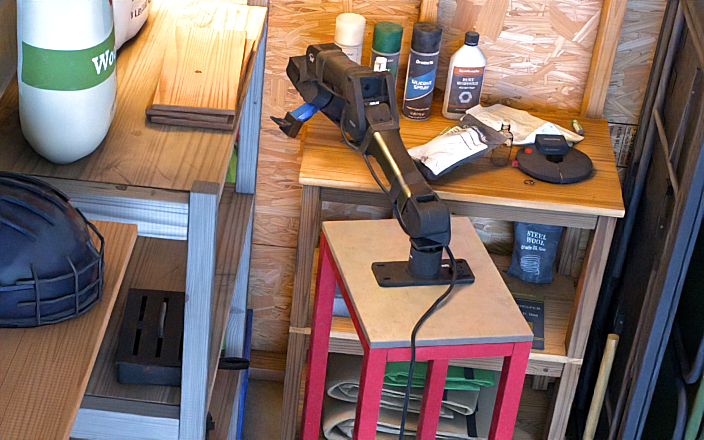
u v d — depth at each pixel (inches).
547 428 136.35
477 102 132.22
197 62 92.60
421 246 108.81
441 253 109.42
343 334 132.06
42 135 81.76
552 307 136.73
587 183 124.29
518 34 134.66
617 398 133.83
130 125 87.75
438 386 127.05
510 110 134.83
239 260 104.41
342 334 132.08
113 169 83.24
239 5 103.45
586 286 125.95
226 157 85.02
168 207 80.71
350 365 141.34
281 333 157.15
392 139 112.25
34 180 71.55
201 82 90.26
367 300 108.05
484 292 109.65
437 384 126.90
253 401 153.62
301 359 134.24
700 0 116.87
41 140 82.06
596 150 129.31
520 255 138.40
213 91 89.31
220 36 96.03
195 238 81.58
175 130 87.48
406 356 105.06
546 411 146.63
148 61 95.20
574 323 128.27
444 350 105.22
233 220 108.85
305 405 126.78
